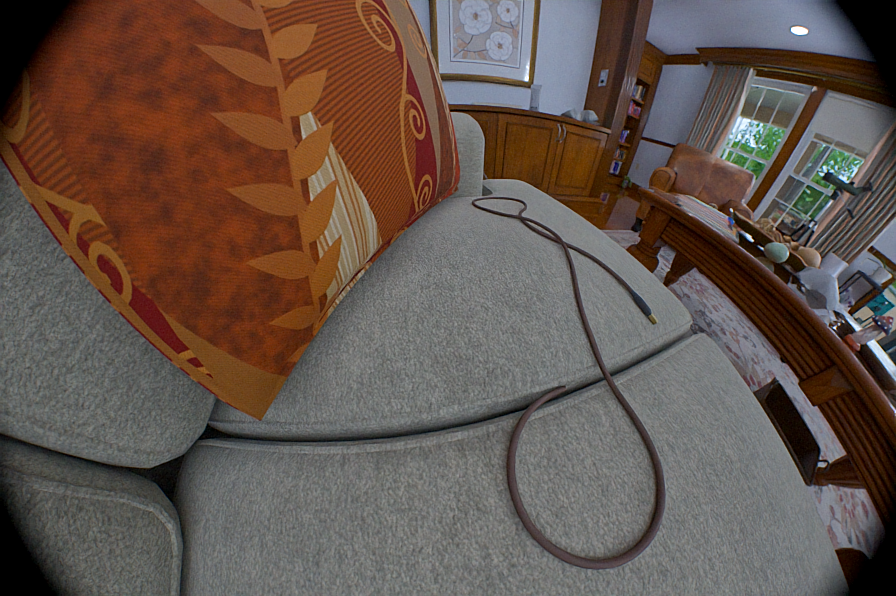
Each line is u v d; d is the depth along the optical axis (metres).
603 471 0.088
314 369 0.145
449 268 0.206
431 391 0.141
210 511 0.056
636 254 0.591
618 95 0.772
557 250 0.233
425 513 0.083
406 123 0.127
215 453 0.089
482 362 0.153
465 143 0.349
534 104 0.914
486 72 0.875
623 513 0.065
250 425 0.115
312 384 0.138
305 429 0.126
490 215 0.297
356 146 0.094
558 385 0.150
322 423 0.124
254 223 0.063
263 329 0.079
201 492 0.063
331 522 0.074
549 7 0.519
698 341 0.152
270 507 0.072
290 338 0.098
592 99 0.967
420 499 0.089
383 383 0.142
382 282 0.197
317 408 0.129
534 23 0.606
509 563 0.059
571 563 0.051
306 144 0.069
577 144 1.060
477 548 0.067
